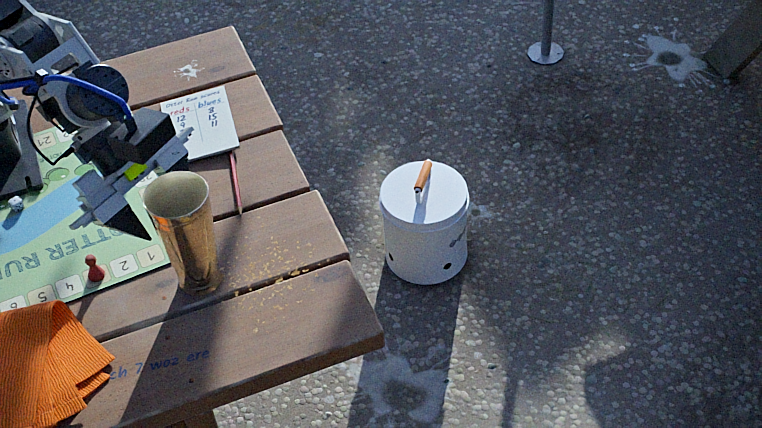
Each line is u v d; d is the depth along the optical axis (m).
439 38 2.964
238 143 1.612
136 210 1.544
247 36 3.018
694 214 2.468
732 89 2.752
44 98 1.290
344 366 2.234
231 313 1.411
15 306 1.435
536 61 2.865
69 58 2.993
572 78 2.817
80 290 1.448
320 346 1.366
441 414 2.142
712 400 2.130
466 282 2.369
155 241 1.501
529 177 2.579
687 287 2.325
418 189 2.215
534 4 3.044
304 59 2.934
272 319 1.400
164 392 1.332
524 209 2.509
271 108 1.685
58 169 1.612
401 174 2.319
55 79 1.215
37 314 1.368
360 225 2.503
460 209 2.242
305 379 2.217
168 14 3.108
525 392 2.166
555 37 2.938
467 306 2.323
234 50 1.790
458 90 2.810
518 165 2.609
